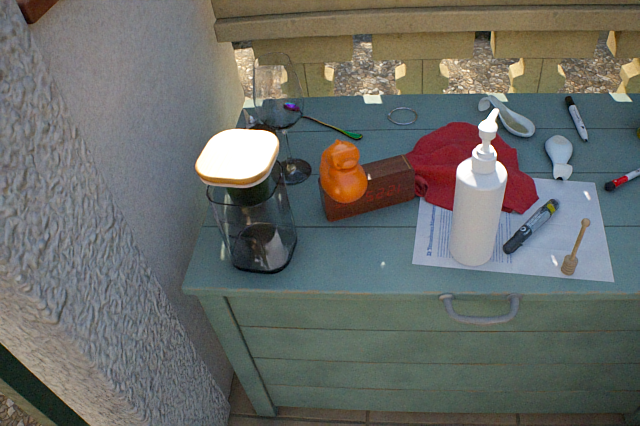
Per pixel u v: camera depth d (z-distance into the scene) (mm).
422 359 920
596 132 939
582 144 920
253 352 962
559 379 936
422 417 1135
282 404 1128
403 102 1065
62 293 586
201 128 1067
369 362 948
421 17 982
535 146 930
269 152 682
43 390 602
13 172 505
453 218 728
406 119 1024
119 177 745
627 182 842
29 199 530
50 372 681
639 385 932
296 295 774
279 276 790
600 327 799
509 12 952
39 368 676
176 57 936
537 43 1032
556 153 886
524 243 779
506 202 823
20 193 516
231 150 694
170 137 918
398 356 919
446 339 863
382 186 830
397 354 914
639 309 755
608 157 889
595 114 977
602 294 704
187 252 997
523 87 1116
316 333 888
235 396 1220
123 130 754
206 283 795
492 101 983
